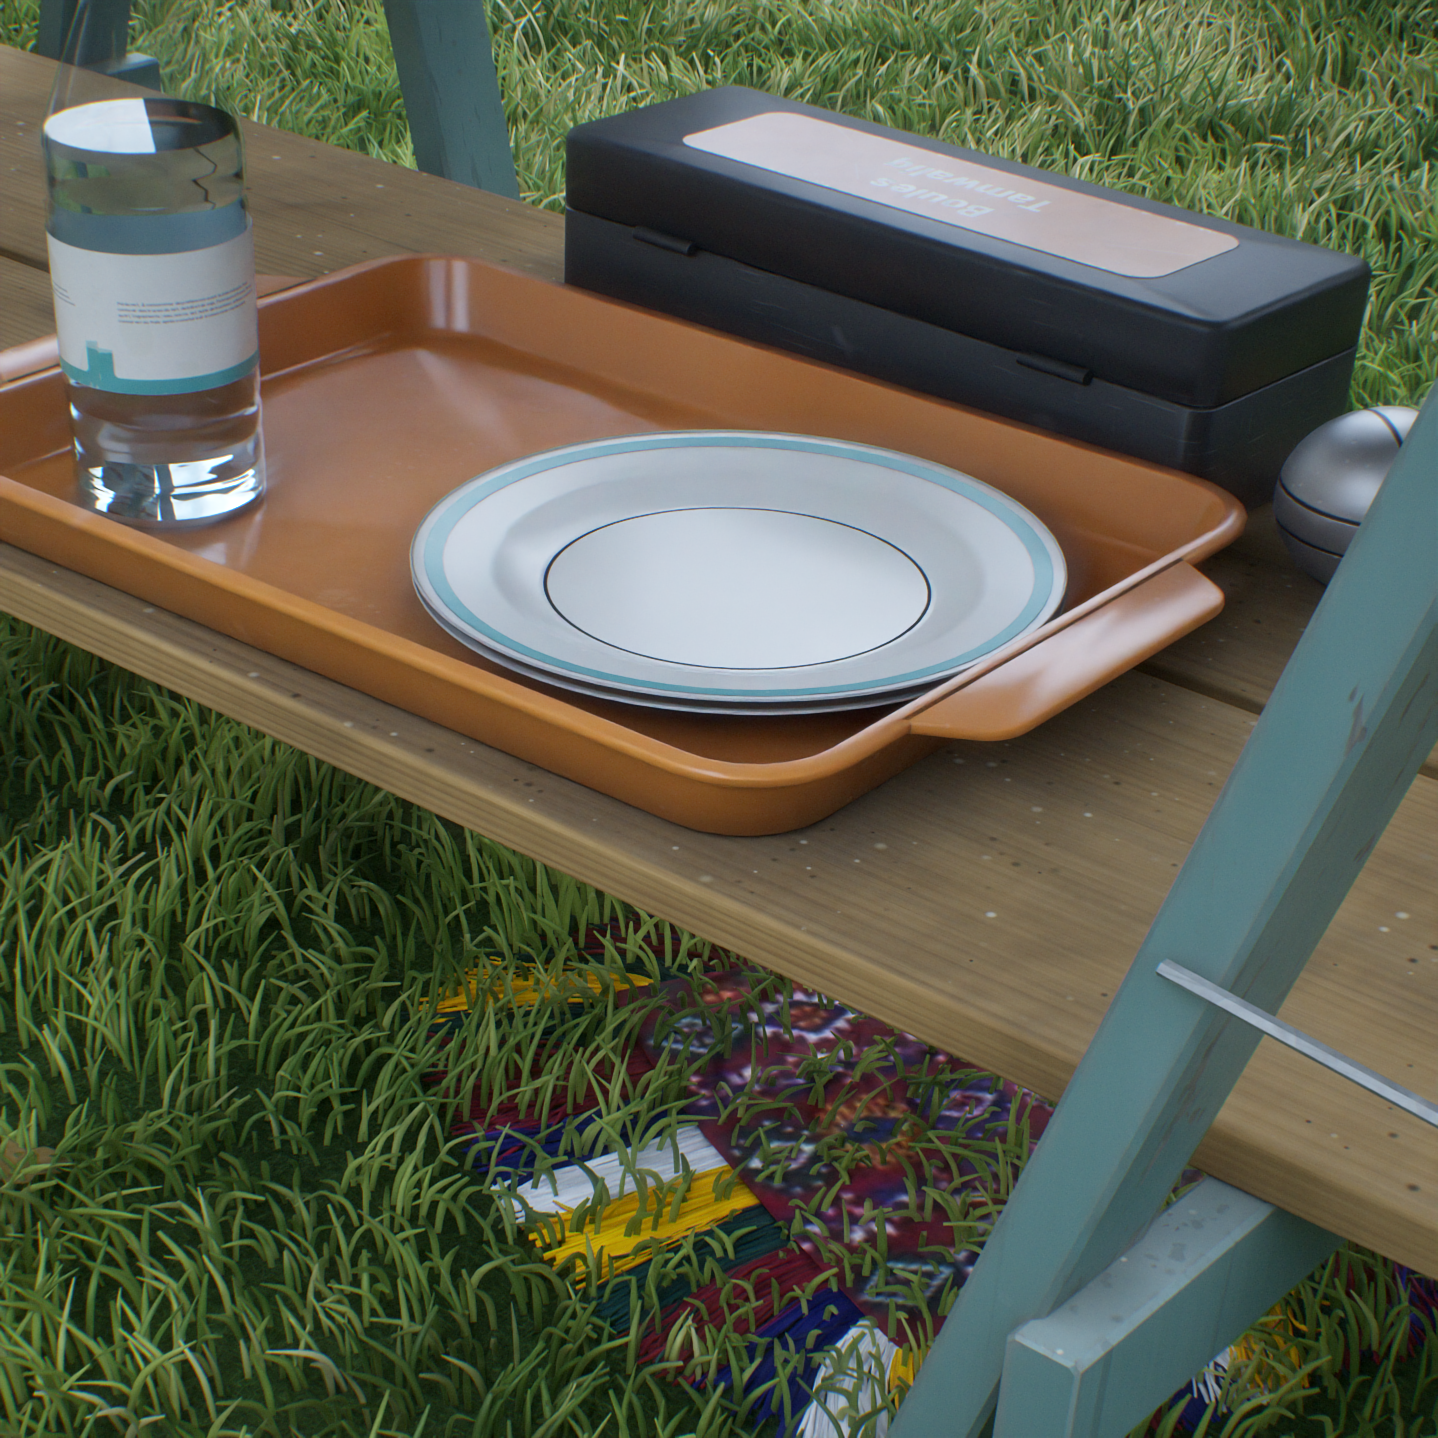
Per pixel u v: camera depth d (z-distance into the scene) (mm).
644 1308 1047
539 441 1038
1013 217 1024
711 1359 1011
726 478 980
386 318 1117
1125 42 2510
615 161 1087
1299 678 529
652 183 1079
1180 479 954
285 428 1041
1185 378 953
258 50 2370
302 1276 1062
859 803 827
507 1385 955
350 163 1319
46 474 1000
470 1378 1017
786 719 862
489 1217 1074
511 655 848
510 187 1376
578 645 866
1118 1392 674
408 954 1219
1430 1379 1013
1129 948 765
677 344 1065
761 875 791
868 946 762
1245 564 975
